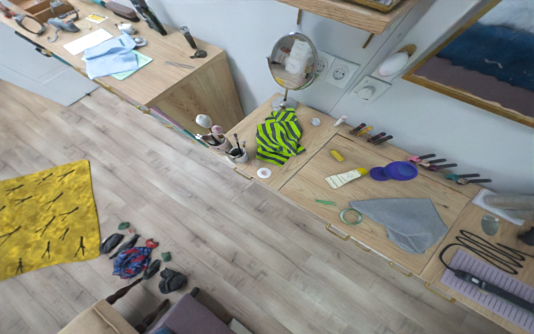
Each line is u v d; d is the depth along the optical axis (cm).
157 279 107.9
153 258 112.0
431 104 35.5
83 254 113.5
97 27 61.9
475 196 46.8
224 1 40.5
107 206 124.6
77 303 105.2
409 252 42.1
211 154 135.3
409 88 35.0
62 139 145.2
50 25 63.3
